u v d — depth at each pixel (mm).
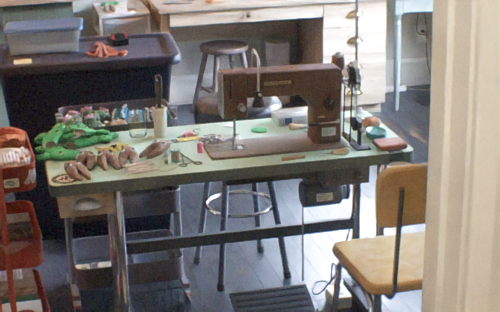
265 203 5161
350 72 3606
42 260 3586
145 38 4920
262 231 3982
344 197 3787
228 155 3544
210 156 3551
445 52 1381
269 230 3987
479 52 1317
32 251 3543
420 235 3595
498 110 1347
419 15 7054
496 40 1315
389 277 3288
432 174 1495
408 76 7158
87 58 4571
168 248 3914
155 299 4196
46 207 4698
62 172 3438
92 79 4528
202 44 6453
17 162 3463
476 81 1334
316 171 3513
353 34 6337
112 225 3829
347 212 5029
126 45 4791
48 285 4326
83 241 4280
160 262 4062
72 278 4118
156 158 3553
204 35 6683
